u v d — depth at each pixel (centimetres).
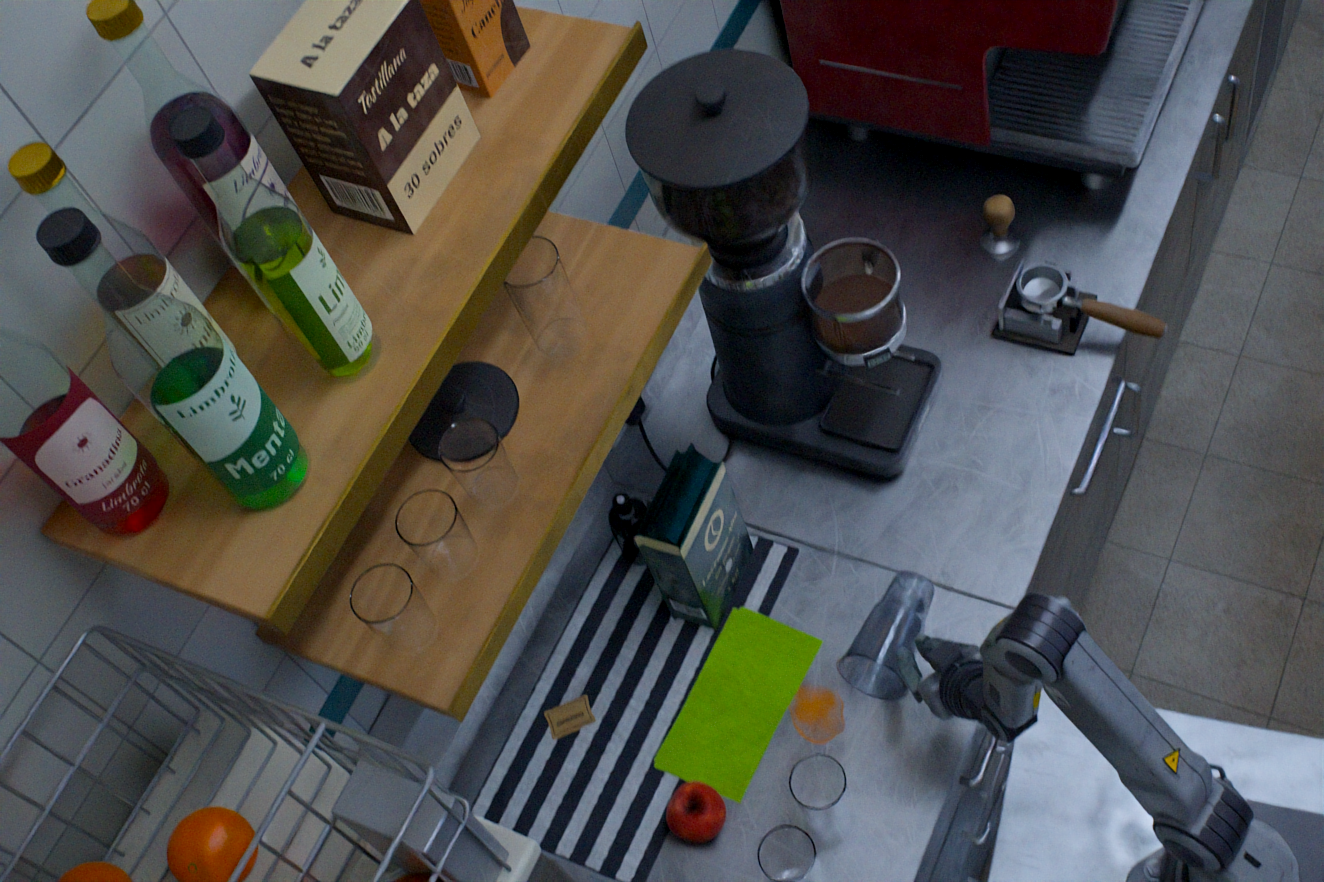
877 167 235.5
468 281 126.3
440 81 127.3
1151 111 216.0
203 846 120.3
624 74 137.7
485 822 126.6
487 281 126.2
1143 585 287.2
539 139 133.5
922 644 181.4
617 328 161.8
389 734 174.2
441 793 113.4
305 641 148.7
